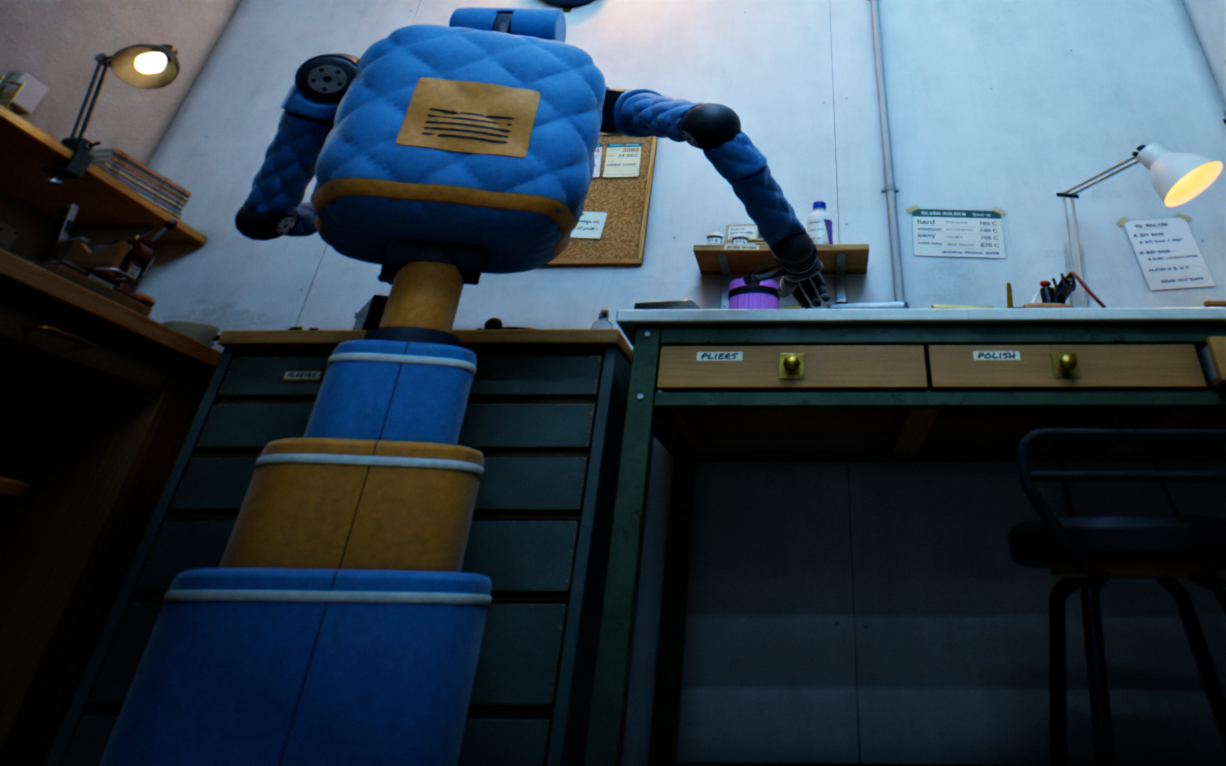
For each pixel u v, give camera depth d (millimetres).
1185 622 1407
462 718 1056
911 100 2681
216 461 1627
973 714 1700
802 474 1991
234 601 1032
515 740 1348
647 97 1714
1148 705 1702
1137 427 1750
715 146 1529
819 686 1734
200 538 1543
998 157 2538
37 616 1477
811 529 1917
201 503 1580
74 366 1539
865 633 1790
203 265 2373
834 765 1615
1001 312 1563
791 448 2028
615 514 1381
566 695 1383
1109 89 2690
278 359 1751
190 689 976
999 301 2250
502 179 1462
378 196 1411
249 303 2298
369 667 1021
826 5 2953
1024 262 2320
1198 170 2043
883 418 1714
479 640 1115
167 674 987
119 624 1464
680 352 1545
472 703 1379
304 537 1115
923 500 1950
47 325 1459
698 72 2775
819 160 2547
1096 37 2830
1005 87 2705
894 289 2279
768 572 1866
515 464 1610
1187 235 2356
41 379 1619
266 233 1671
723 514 1941
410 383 1293
